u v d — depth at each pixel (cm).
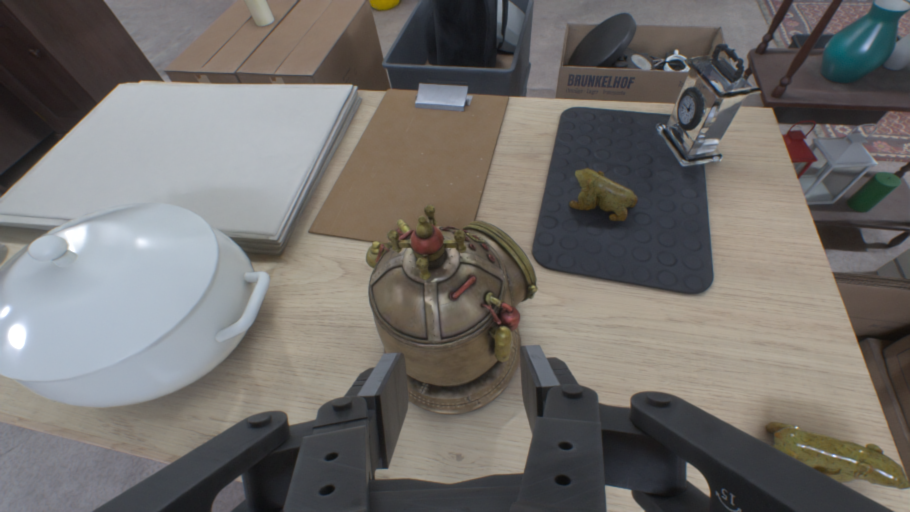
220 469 7.7
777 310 43.0
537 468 6.2
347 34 147.6
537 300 46.2
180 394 43.4
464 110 67.1
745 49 208.1
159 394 37.1
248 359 45.1
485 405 40.0
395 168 60.4
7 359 32.7
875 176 123.3
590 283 46.8
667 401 8.7
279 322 47.5
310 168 58.8
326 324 46.8
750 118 60.4
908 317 77.0
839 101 99.4
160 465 116.3
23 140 195.7
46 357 32.2
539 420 7.6
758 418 37.3
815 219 130.6
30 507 113.0
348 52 150.1
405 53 130.0
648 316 43.9
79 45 167.9
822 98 100.6
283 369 44.1
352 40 151.7
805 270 45.4
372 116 68.4
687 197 52.3
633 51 156.9
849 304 76.6
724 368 40.1
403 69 115.4
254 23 154.9
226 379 44.0
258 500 9.0
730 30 219.3
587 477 5.9
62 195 60.1
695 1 240.3
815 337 41.0
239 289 39.6
